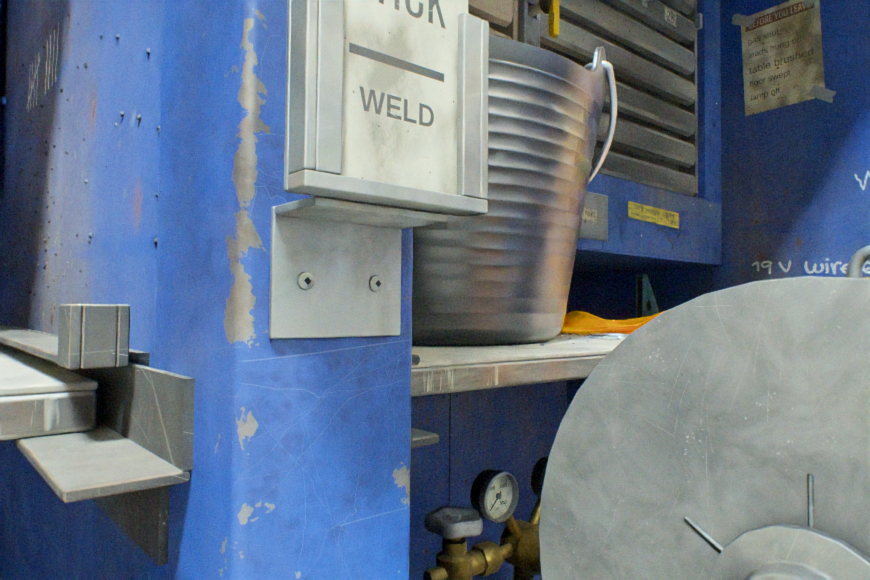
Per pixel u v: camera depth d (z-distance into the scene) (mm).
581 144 523
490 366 382
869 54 1318
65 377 254
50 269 395
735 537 293
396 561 197
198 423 186
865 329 256
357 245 188
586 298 1839
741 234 1506
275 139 174
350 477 187
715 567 291
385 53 163
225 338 172
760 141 1480
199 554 182
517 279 490
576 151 516
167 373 202
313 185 144
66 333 212
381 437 194
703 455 305
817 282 270
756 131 1487
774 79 1460
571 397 1868
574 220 538
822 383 267
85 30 340
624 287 1744
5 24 622
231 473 167
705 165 1489
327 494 182
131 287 257
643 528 328
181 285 201
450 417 1578
